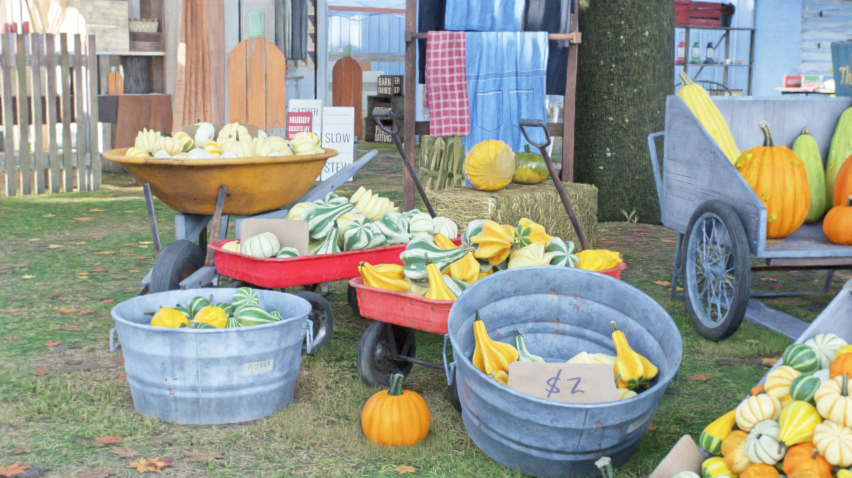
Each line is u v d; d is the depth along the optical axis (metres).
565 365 2.732
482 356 2.899
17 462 2.780
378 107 13.525
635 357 2.830
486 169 5.418
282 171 4.175
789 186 4.055
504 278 2.965
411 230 4.033
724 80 13.196
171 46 9.264
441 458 2.832
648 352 2.902
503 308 2.999
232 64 9.204
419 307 3.109
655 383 2.861
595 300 3.002
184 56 8.671
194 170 3.982
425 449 2.855
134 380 3.167
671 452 2.194
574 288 3.005
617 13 7.018
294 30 10.309
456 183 7.165
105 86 9.762
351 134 9.337
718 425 2.192
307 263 3.725
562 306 3.030
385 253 3.925
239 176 4.030
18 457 2.830
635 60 7.020
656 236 6.544
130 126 8.727
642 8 6.979
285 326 3.141
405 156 4.163
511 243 3.248
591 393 2.662
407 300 3.136
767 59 13.634
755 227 3.884
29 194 8.012
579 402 2.635
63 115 8.112
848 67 4.817
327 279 3.798
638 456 2.873
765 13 13.594
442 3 6.484
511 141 6.249
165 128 8.948
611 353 3.017
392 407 2.875
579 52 7.277
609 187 7.141
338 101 14.059
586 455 2.661
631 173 7.117
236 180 4.043
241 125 4.390
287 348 3.173
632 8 6.982
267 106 9.245
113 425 3.068
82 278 5.114
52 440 2.960
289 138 9.335
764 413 2.119
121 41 8.682
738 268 3.855
